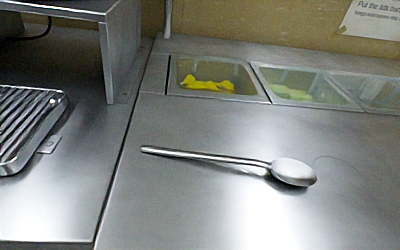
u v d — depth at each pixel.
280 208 0.234
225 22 0.649
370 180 0.283
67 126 0.319
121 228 0.197
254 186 0.253
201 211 0.220
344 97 0.454
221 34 0.669
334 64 0.618
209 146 0.295
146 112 0.335
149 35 0.663
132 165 0.254
